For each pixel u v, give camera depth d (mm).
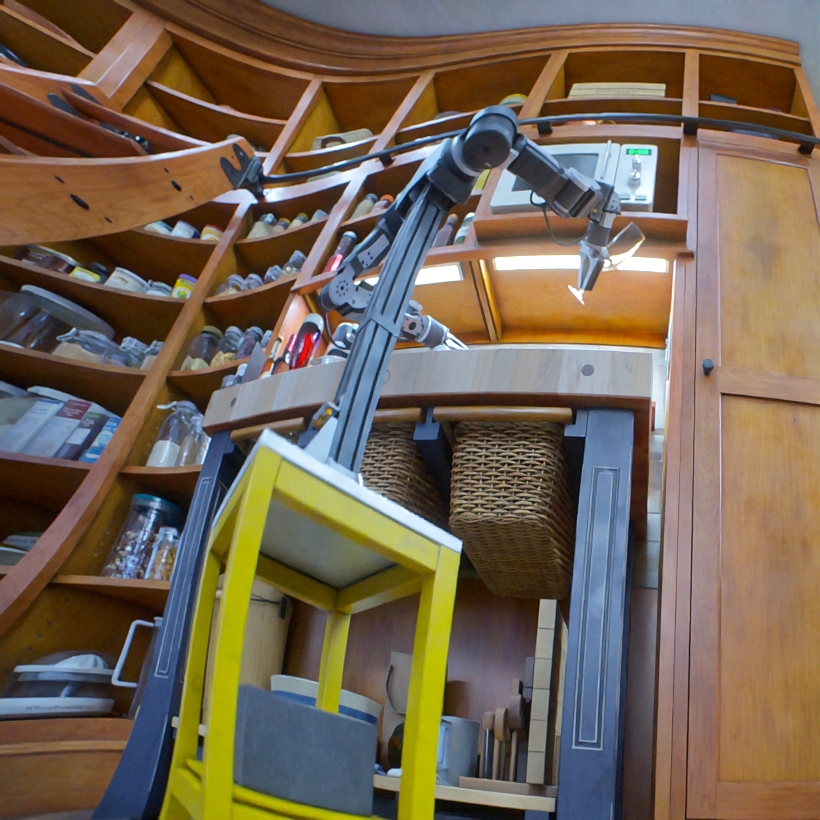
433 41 1769
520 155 869
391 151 1451
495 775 944
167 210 1166
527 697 988
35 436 1172
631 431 1024
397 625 1453
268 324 1524
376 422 993
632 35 1843
